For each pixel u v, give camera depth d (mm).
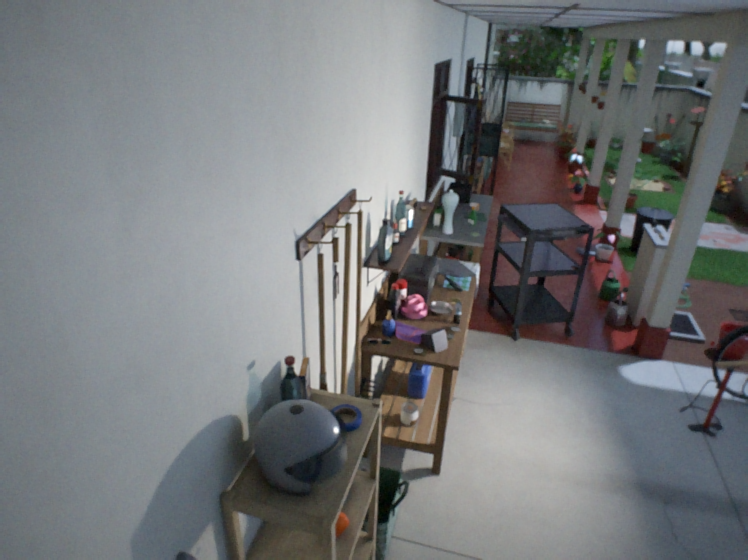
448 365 2700
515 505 2900
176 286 1100
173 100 998
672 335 4526
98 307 882
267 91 1376
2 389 716
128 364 981
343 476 1526
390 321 2911
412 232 3131
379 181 2783
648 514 2849
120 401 972
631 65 12471
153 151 963
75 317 833
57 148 751
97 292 874
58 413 824
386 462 3177
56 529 850
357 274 2396
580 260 6091
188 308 1158
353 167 2267
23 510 777
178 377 1157
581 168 10313
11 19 647
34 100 700
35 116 706
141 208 954
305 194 1756
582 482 3057
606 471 3137
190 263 1140
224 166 1220
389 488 2793
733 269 5929
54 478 833
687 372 4089
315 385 2182
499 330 4619
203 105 1099
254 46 1272
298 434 1393
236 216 1312
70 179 783
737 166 8444
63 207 778
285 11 1406
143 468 1072
